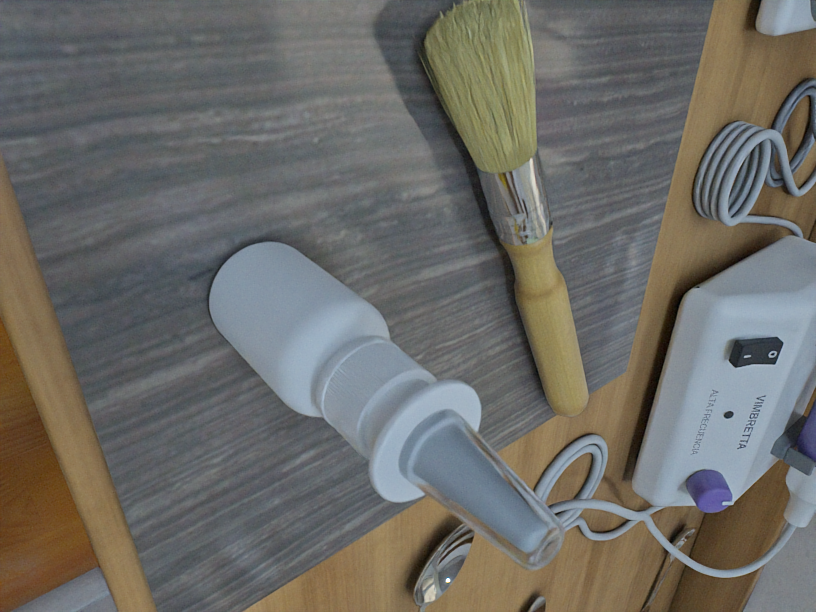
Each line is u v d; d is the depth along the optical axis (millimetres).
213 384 176
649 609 630
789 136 355
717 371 342
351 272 190
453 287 224
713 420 361
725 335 330
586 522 412
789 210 405
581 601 478
